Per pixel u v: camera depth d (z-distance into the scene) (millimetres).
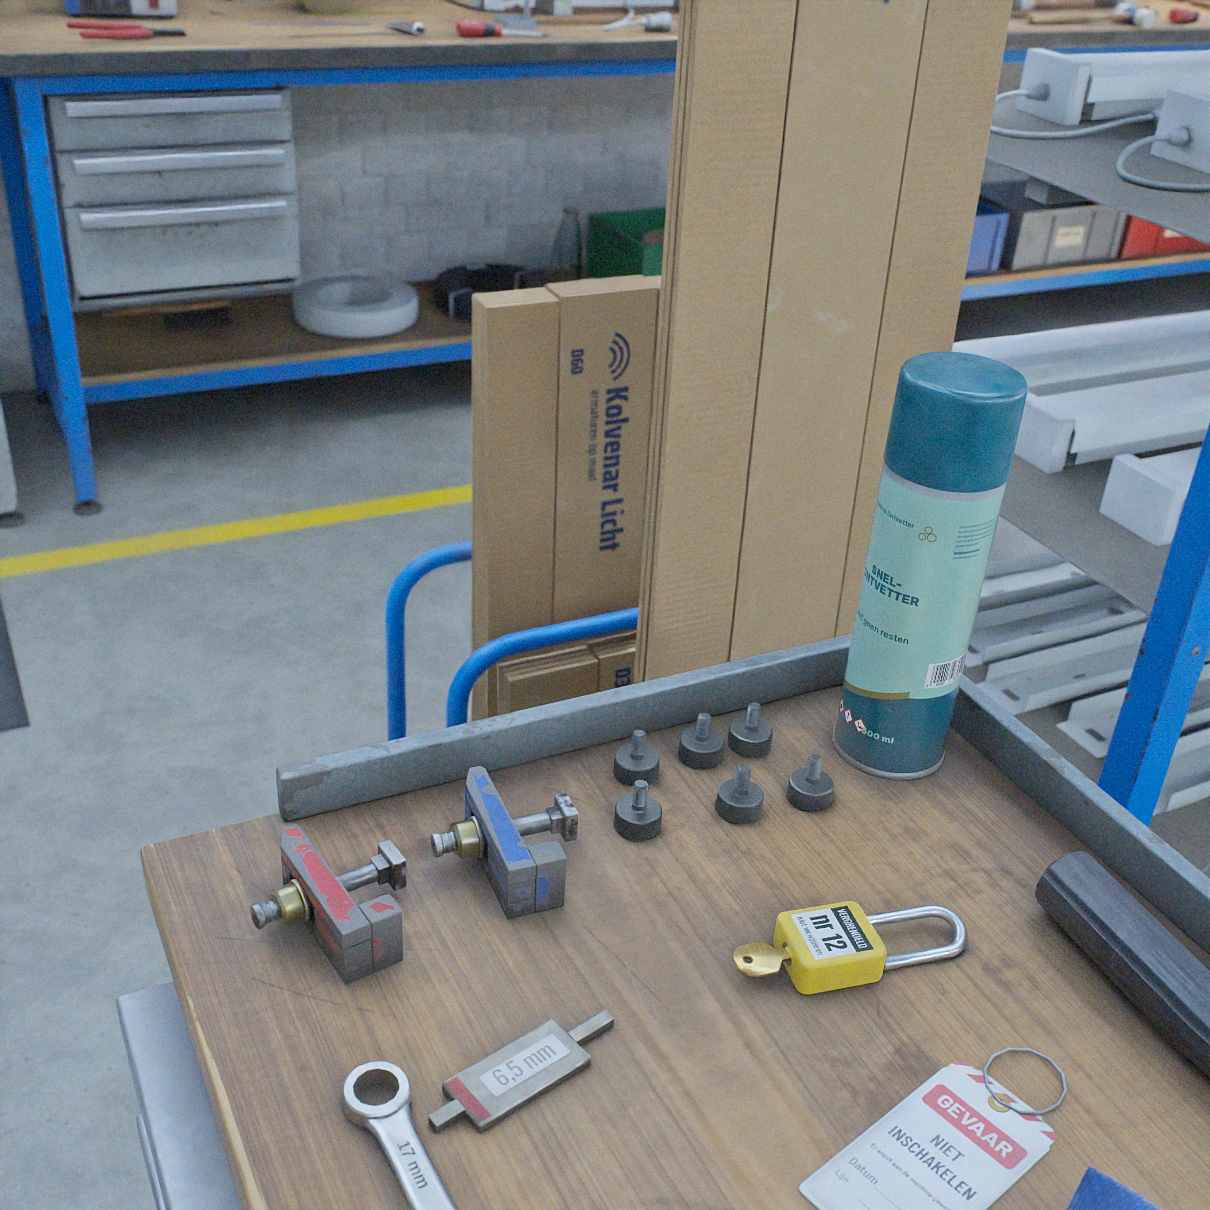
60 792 2100
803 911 675
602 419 1477
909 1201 561
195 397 3372
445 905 690
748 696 845
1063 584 1898
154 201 2634
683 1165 570
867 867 733
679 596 1154
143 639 2465
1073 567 1976
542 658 1417
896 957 670
